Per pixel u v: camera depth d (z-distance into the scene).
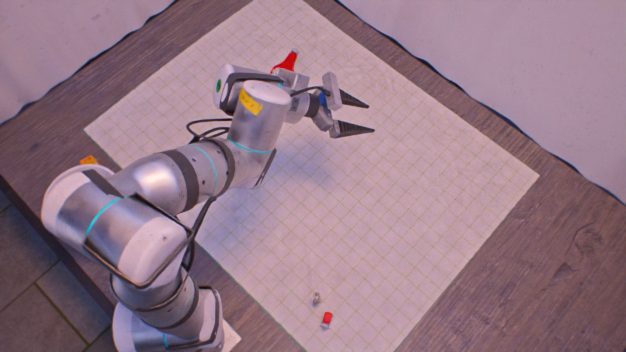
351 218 1.471
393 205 1.489
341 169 1.540
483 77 1.551
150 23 1.794
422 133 1.596
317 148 1.572
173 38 1.764
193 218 1.470
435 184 1.519
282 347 1.315
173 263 0.648
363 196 1.501
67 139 1.586
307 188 1.513
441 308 1.359
